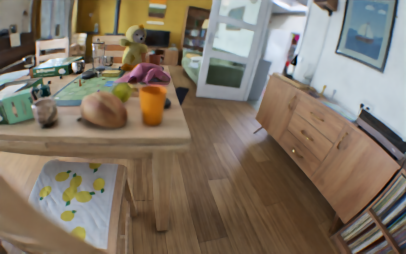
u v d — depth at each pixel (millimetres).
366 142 668
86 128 362
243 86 2771
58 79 638
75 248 148
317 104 1064
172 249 734
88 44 3956
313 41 1395
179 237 806
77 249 152
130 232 766
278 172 1429
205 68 2468
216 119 2148
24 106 300
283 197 1166
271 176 1370
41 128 315
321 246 757
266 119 1693
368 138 649
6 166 740
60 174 509
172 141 411
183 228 861
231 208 1037
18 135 268
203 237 828
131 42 842
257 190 1209
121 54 1200
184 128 445
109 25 3854
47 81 600
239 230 893
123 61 846
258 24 2181
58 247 109
